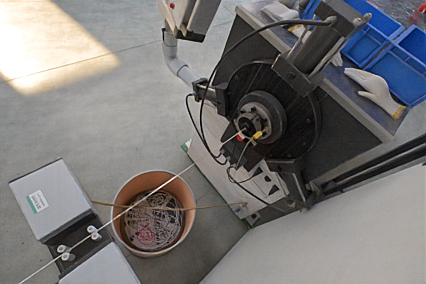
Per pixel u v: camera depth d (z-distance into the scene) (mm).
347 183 1584
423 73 651
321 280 475
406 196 502
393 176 628
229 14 3235
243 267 940
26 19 2137
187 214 1479
